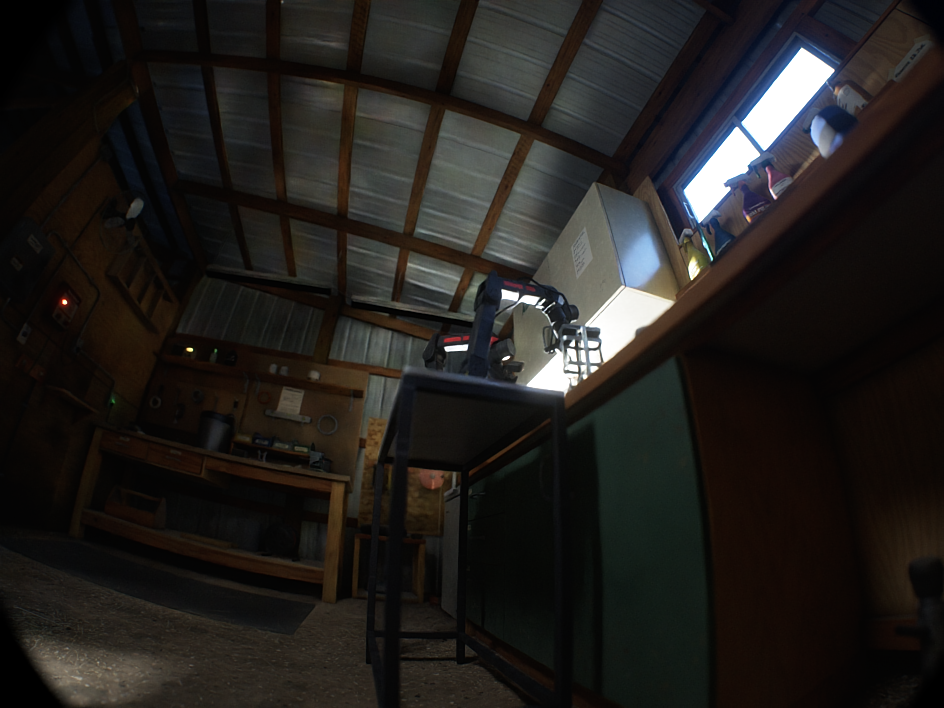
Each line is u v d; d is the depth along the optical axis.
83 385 1.816
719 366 0.662
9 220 0.989
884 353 0.586
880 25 0.495
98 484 1.972
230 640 0.923
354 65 1.793
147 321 2.533
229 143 2.323
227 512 2.697
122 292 2.153
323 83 1.929
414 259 3.321
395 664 0.497
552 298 1.275
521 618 0.999
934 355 0.483
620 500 0.707
